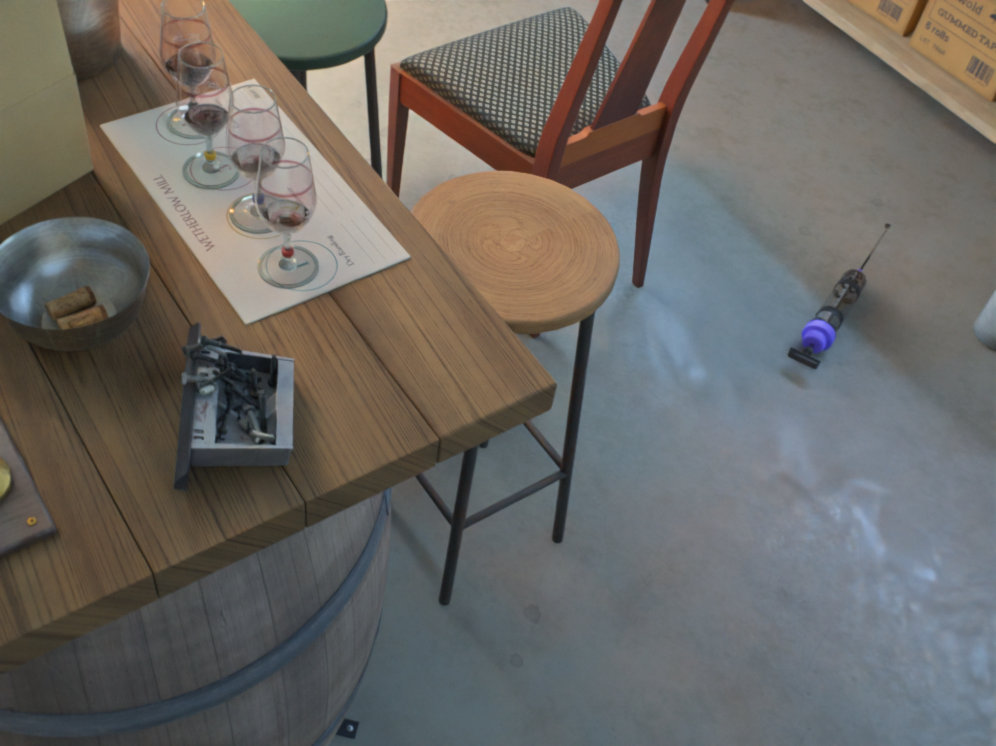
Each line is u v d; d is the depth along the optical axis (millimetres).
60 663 1135
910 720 2032
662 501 2282
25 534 953
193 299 1162
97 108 1341
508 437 2343
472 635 2043
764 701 2024
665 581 2162
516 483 2270
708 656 2069
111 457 1026
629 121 2287
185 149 1308
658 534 2230
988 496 2386
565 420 2390
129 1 1489
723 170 3002
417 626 2042
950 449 2458
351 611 1394
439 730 1921
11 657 920
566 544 2191
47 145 1194
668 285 2692
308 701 1416
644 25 2014
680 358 2543
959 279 2825
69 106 1191
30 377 1074
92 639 1120
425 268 1229
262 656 1260
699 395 2478
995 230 2967
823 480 2364
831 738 1992
